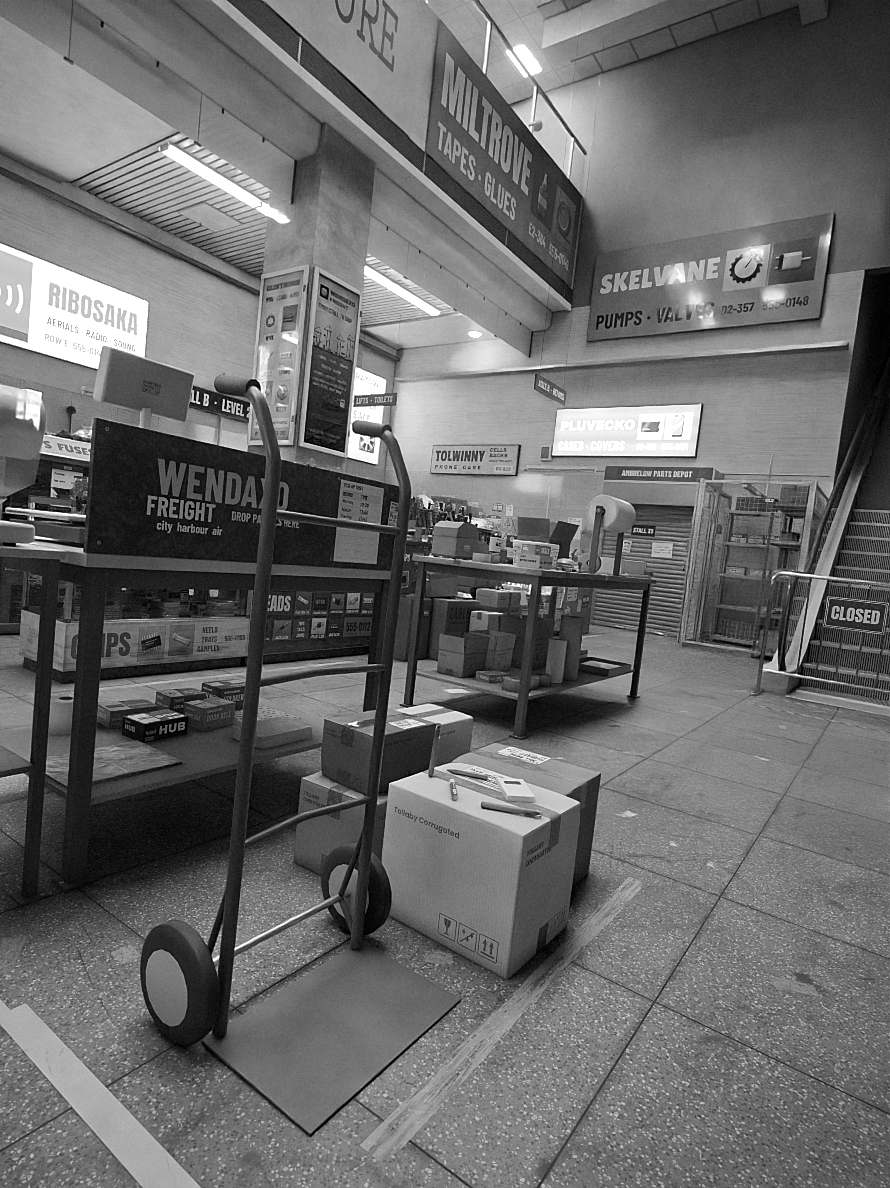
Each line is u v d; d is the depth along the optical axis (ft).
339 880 4.956
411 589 18.635
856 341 29.832
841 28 29.445
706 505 30.510
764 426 31.137
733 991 4.759
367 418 42.175
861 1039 4.392
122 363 5.472
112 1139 3.117
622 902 5.863
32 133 23.120
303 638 15.442
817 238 29.730
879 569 23.945
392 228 27.562
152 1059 3.607
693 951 5.214
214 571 5.770
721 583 32.188
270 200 24.149
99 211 27.758
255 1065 3.611
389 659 4.556
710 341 32.549
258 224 28.586
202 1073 3.551
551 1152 3.302
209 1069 3.582
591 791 6.133
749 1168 3.332
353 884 4.874
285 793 7.503
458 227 28.894
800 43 30.371
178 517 5.422
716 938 5.439
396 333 40.615
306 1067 3.637
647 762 10.277
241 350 34.215
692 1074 3.922
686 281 33.001
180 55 18.717
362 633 17.114
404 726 5.956
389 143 23.833
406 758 5.927
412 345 42.680
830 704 17.346
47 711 4.891
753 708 15.696
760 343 31.258
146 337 29.867
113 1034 3.752
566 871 5.209
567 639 12.936
